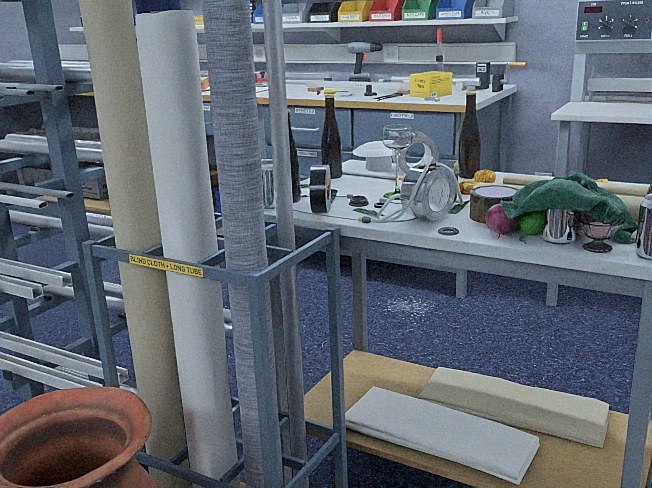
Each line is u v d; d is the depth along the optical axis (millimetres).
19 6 4846
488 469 1730
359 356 2321
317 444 2240
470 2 3358
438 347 2815
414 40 3678
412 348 2816
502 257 1424
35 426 1408
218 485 1578
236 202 1348
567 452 1803
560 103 3407
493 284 3393
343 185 1925
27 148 2175
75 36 4911
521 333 2901
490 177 1863
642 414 1412
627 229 1444
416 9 3413
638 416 1418
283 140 1465
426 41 3647
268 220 1665
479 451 1769
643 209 1296
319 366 2710
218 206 3996
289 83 3889
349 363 2280
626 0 2854
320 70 4015
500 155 3559
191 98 1362
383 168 2058
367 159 2071
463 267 1518
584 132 3297
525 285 3366
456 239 1468
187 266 1411
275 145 1469
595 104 3031
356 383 2161
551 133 3472
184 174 1396
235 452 1667
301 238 1717
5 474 1322
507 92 3331
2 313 3314
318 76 3867
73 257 1962
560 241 1402
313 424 1786
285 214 1517
